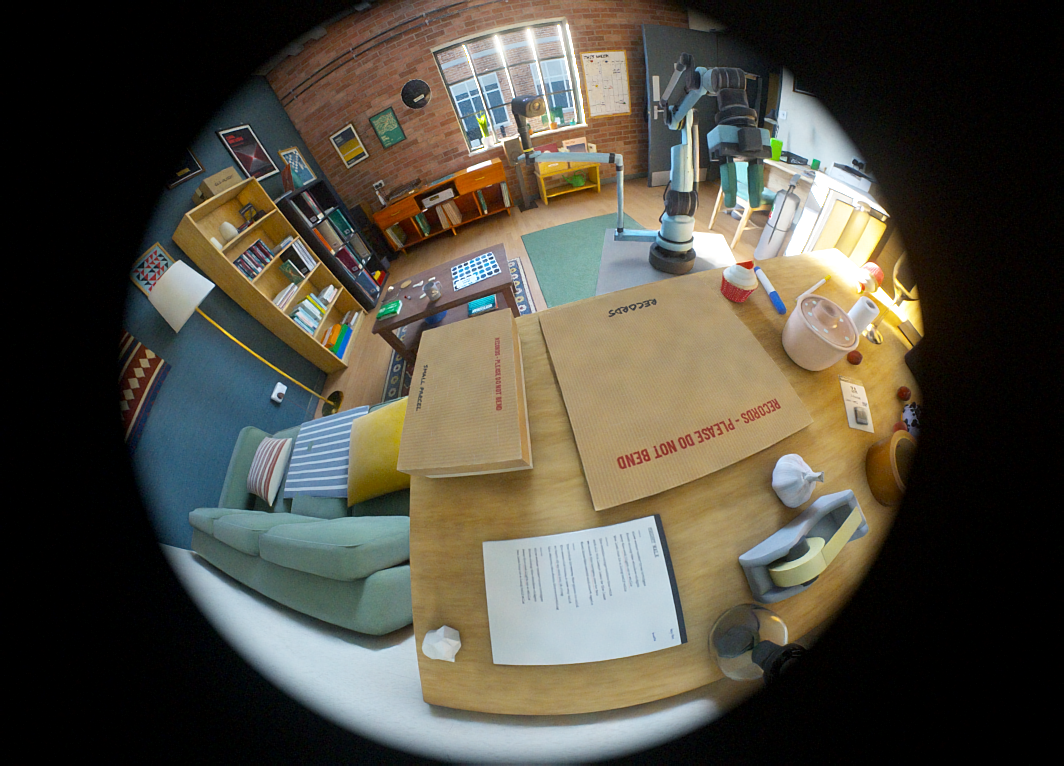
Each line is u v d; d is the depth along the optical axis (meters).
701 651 0.134
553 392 0.357
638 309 0.386
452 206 2.777
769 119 1.070
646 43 1.220
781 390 0.245
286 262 1.520
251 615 0.263
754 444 0.226
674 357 0.321
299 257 1.644
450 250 2.817
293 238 1.606
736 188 0.264
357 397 1.774
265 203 1.276
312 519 0.678
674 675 0.126
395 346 1.632
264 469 0.895
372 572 0.389
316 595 0.352
